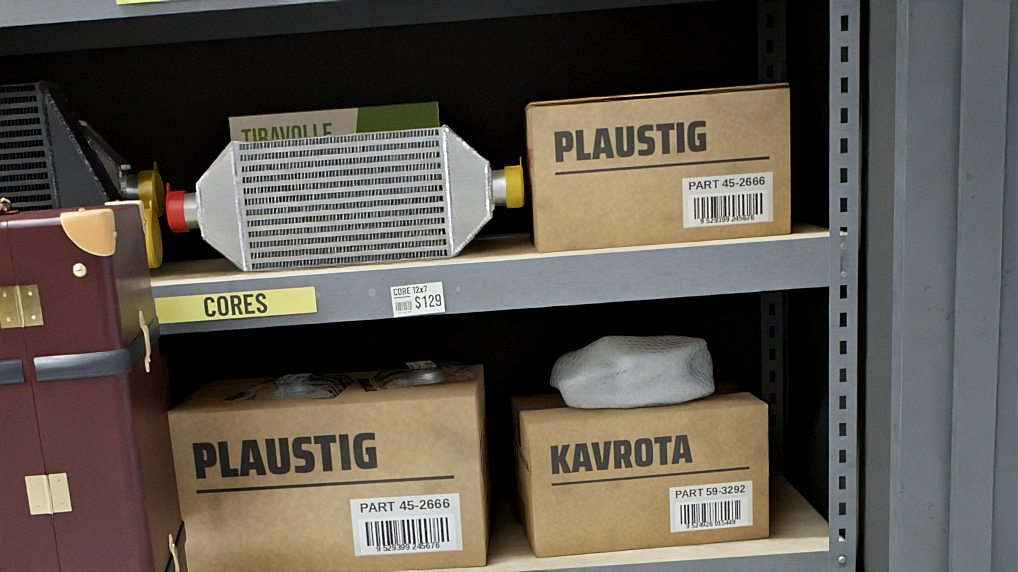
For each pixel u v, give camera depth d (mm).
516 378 2506
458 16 2322
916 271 1770
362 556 2132
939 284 1774
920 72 1705
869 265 1959
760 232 2032
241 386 2294
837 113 1907
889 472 1929
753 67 2359
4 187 2059
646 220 2028
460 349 2492
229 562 2147
